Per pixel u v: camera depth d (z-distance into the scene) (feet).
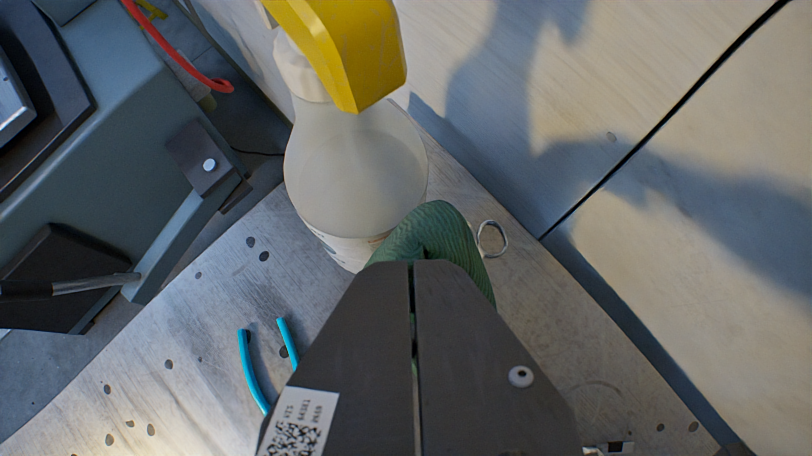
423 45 1.166
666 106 0.639
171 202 3.609
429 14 1.026
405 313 0.381
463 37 0.991
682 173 0.708
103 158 2.608
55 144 2.274
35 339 3.870
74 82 2.357
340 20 0.337
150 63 2.458
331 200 0.710
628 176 0.858
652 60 0.598
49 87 2.359
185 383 1.123
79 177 2.531
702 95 0.555
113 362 1.135
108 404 1.097
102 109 2.376
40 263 2.603
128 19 2.596
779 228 0.567
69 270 2.928
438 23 1.027
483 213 1.248
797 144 0.462
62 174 2.383
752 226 0.619
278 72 2.908
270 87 3.587
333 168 0.649
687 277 0.889
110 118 2.420
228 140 4.469
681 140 0.659
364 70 0.383
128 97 2.425
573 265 1.383
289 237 1.237
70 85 2.352
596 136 0.861
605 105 0.772
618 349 1.133
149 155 2.975
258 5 0.529
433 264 0.436
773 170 0.517
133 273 2.760
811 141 0.445
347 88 0.390
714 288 0.818
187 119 3.025
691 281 0.883
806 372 0.702
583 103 0.822
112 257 3.302
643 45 0.592
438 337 0.357
